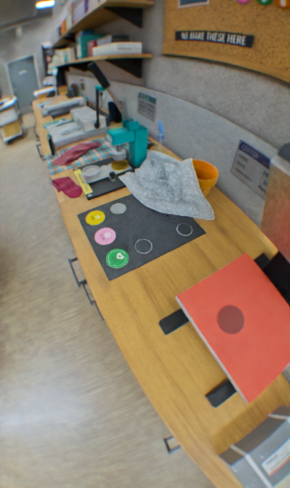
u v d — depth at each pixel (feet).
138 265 1.867
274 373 0.994
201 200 2.184
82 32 2.633
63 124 3.858
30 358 3.666
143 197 2.409
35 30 8.359
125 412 3.145
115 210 2.269
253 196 2.101
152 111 3.079
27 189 7.218
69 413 3.019
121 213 2.250
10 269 5.028
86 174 2.535
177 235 2.088
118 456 2.472
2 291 4.602
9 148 10.079
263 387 0.946
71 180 2.606
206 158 2.541
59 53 4.341
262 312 1.274
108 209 2.296
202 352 1.411
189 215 2.245
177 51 1.785
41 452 2.260
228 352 1.119
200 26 1.228
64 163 2.943
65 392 3.306
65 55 4.084
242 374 1.021
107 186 2.510
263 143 1.638
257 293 1.367
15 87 12.687
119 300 1.671
